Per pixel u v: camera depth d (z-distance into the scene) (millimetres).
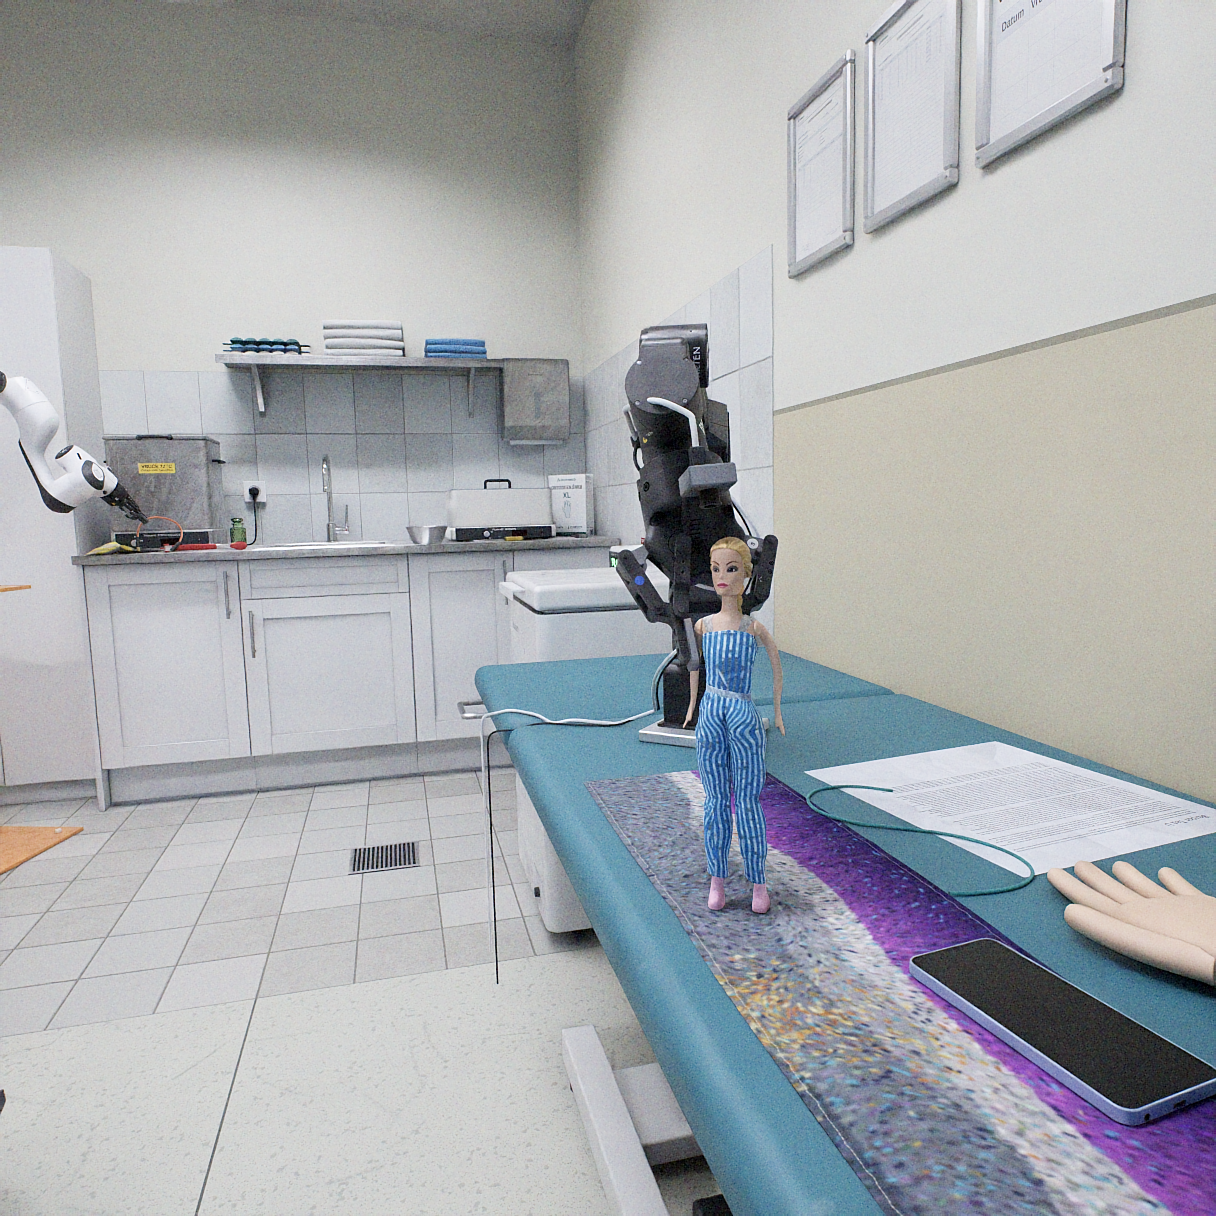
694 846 812
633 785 994
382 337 3421
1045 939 627
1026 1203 392
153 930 2154
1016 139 1181
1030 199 1184
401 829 2798
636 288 3017
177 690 3065
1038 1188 401
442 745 3377
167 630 3038
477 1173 1338
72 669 3107
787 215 1849
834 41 1658
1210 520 947
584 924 2017
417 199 3631
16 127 3254
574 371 3868
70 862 2595
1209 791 965
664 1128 1327
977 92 1252
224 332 3500
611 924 690
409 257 3647
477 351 3523
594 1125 1310
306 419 3607
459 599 3280
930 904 684
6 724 3072
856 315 1632
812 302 1795
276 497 3608
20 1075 1602
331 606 3159
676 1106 1375
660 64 2649
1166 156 978
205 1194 1310
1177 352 976
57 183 3305
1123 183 1036
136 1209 1284
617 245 3227
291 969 1953
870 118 1528
